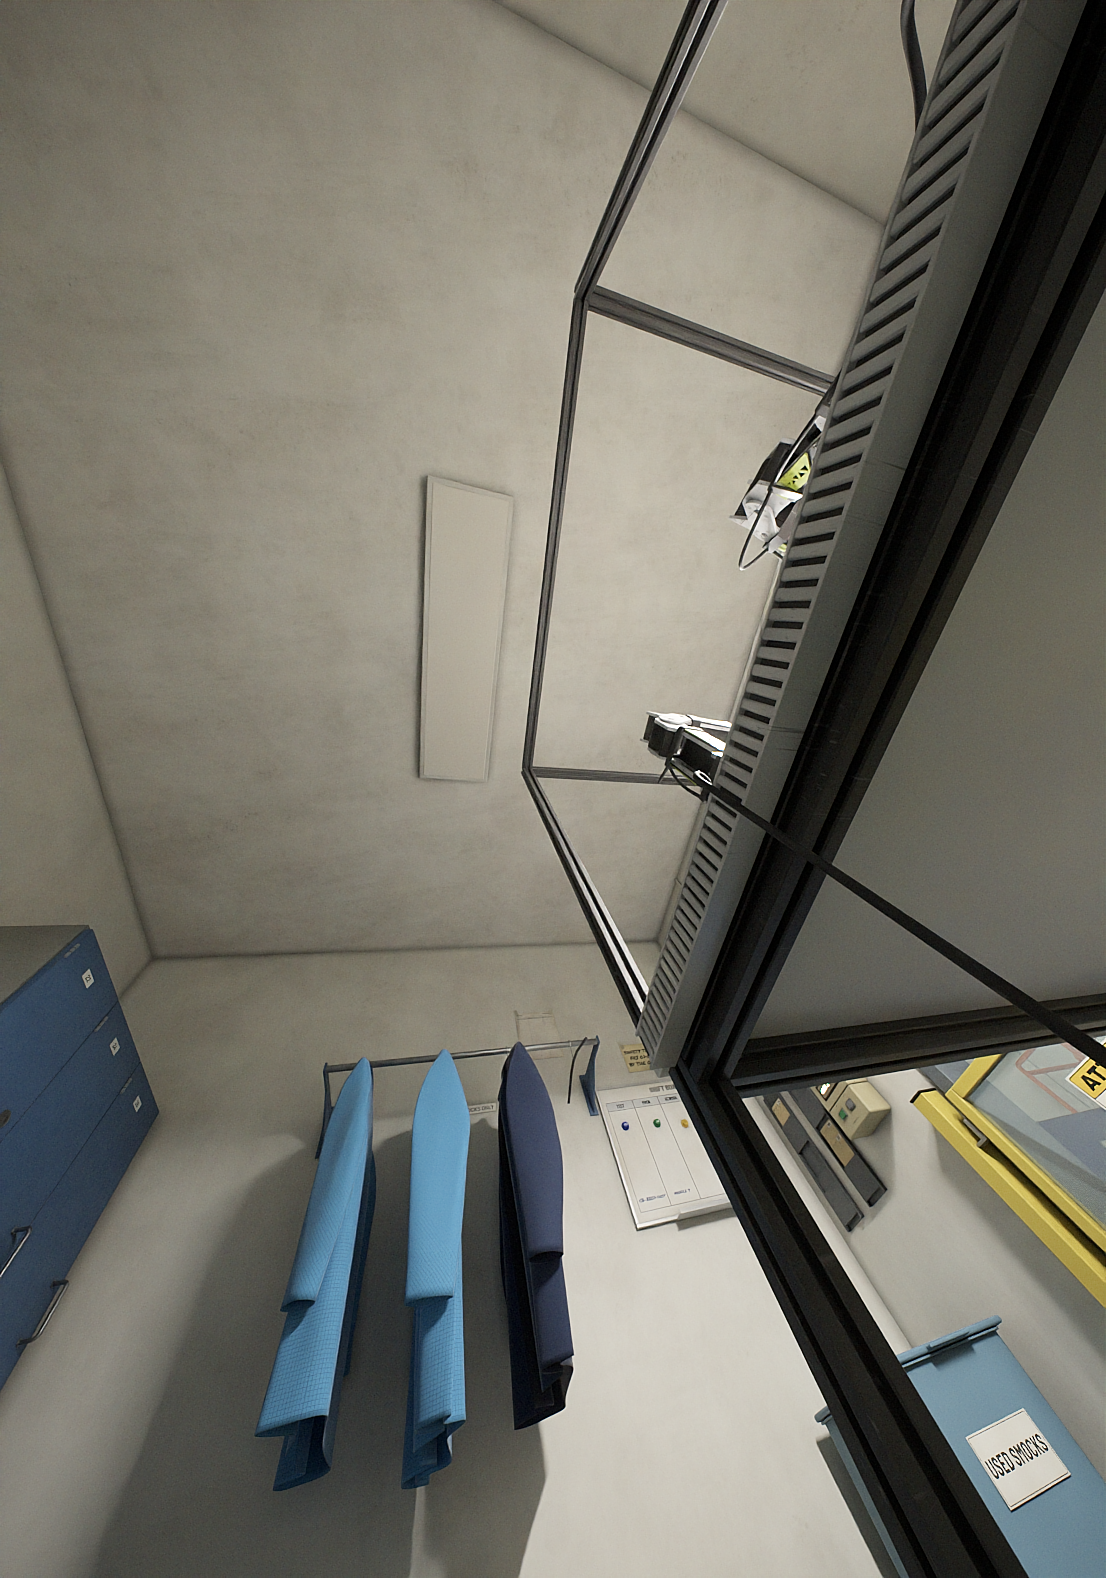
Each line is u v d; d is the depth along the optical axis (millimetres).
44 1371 1109
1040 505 292
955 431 230
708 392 1765
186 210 1279
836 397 254
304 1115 1738
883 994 529
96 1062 1320
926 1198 1387
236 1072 1845
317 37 1202
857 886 203
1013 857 465
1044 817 447
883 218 1636
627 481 1837
